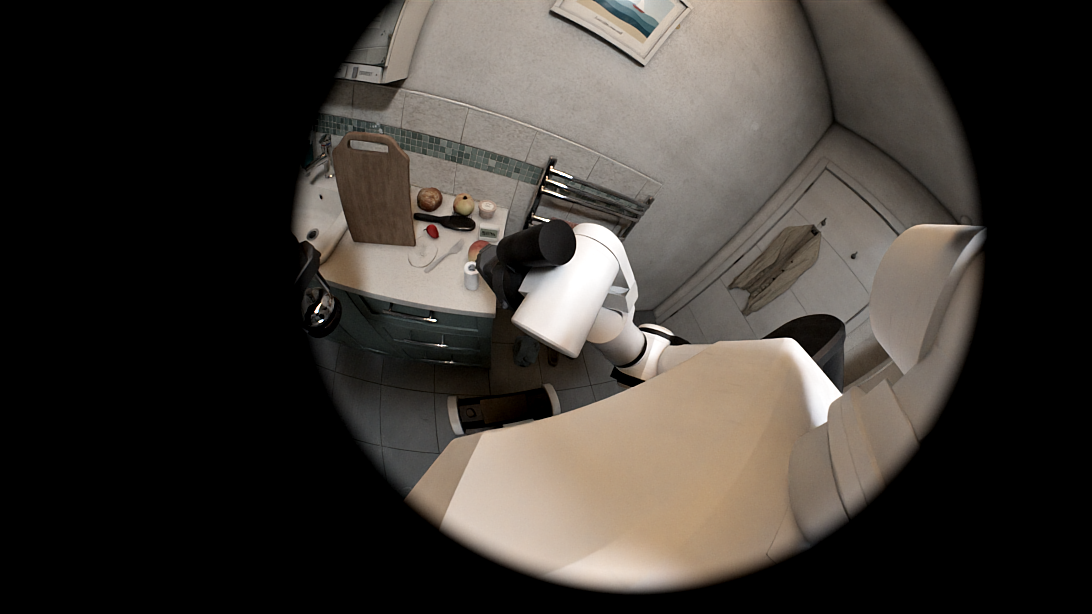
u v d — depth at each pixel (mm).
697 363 107
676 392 77
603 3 336
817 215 1062
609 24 394
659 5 371
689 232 1308
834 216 966
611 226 1025
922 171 404
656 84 596
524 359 1032
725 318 1478
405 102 284
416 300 314
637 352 284
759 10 395
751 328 1298
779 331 213
